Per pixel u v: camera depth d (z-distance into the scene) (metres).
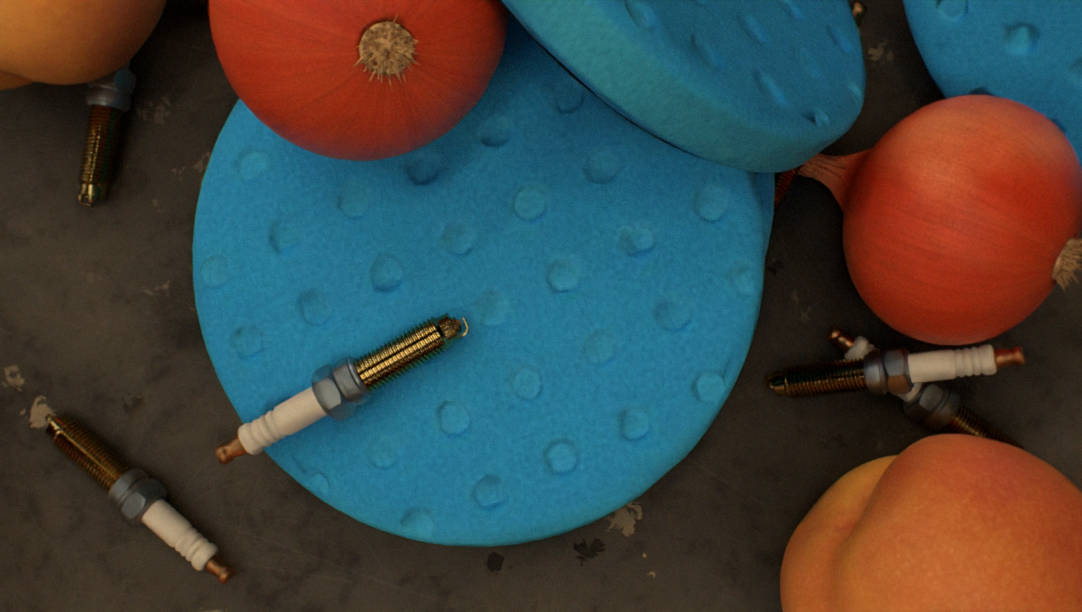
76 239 0.387
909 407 0.375
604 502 0.328
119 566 0.378
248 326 0.339
